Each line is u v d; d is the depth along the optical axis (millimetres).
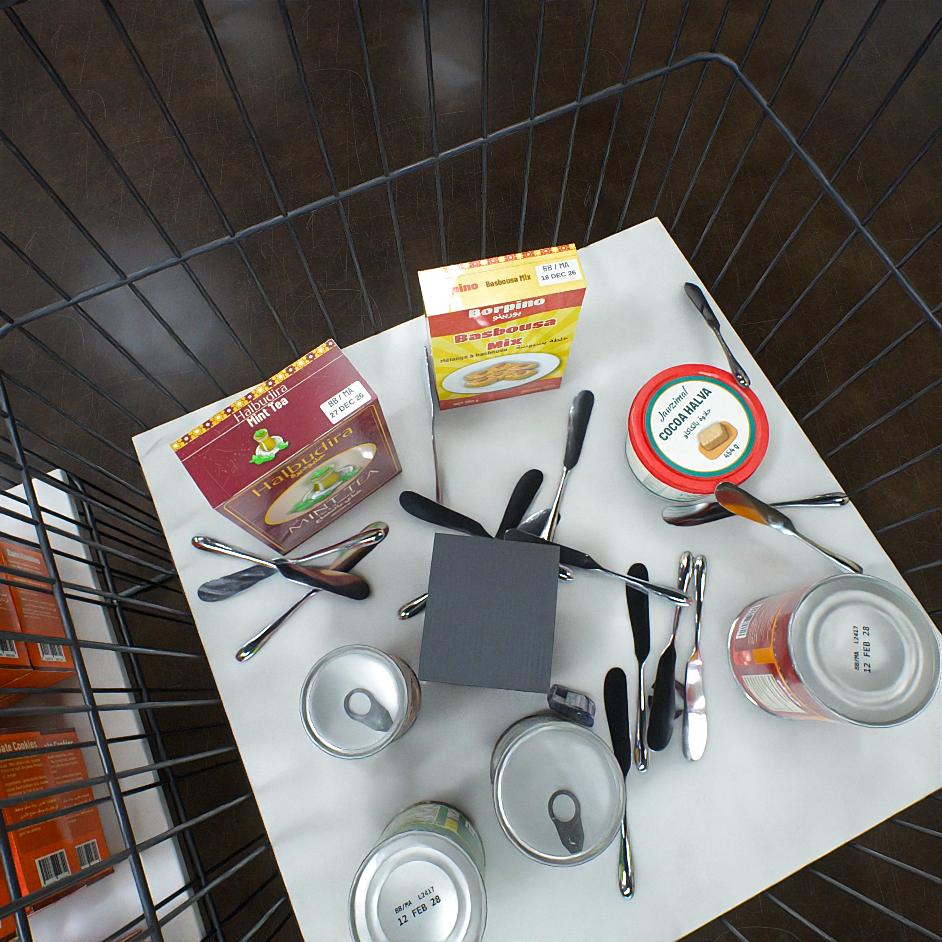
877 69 1305
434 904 412
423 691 558
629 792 533
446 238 1194
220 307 1155
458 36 1341
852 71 1304
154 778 541
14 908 263
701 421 556
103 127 1278
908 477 1049
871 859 887
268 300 548
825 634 456
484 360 555
